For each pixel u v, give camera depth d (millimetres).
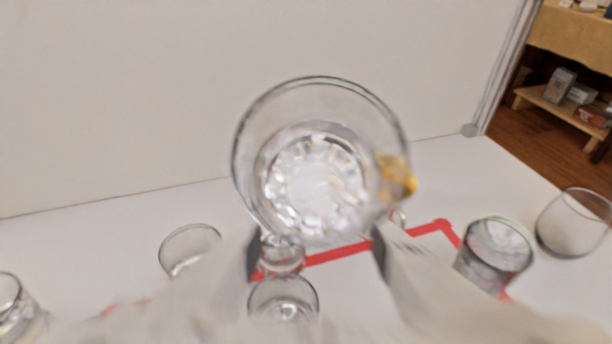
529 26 638
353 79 615
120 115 513
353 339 60
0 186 517
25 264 483
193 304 83
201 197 608
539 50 2726
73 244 515
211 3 458
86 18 420
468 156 735
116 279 469
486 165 710
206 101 546
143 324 64
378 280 480
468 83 720
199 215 572
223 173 650
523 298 461
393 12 558
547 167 1890
